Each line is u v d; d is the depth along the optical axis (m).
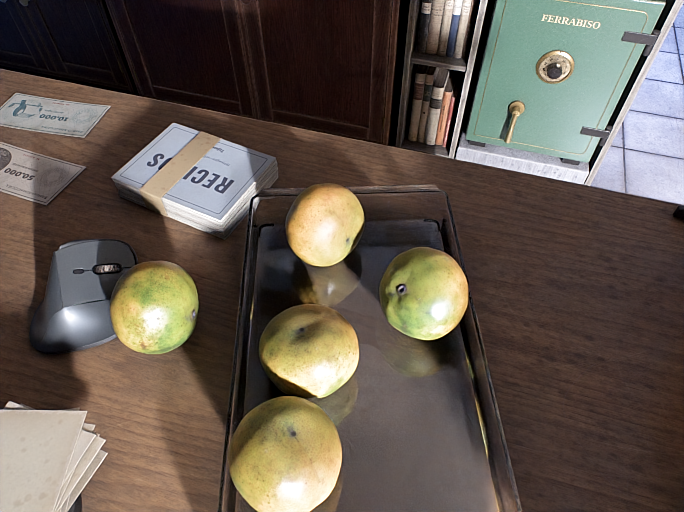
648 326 0.481
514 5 1.450
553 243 0.544
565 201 0.583
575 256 0.533
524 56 1.550
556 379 0.447
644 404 0.433
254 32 1.798
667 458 0.406
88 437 0.373
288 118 2.046
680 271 0.521
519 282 0.512
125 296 0.408
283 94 1.974
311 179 0.605
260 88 1.974
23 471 0.358
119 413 0.428
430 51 1.708
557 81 1.571
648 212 0.573
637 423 0.423
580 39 1.466
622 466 0.402
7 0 2.076
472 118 1.764
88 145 0.643
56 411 0.385
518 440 0.414
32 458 0.363
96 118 0.674
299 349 0.385
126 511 0.381
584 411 0.429
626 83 1.521
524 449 0.410
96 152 0.635
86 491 0.390
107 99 0.704
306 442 0.346
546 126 1.703
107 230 0.555
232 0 1.730
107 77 2.232
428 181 0.603
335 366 0.387
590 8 1.398
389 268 0.442
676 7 1.359
